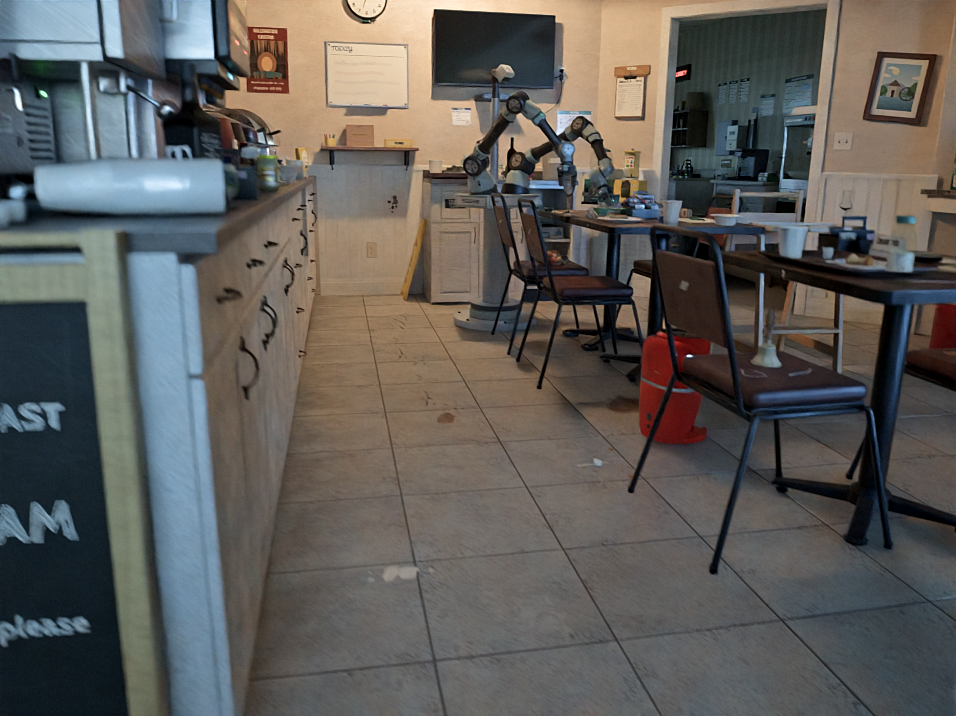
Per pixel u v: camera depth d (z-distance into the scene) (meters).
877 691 1.426
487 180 4.383
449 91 5.511
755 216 3.805
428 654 1.530
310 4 5.184
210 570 1.054
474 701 1.395
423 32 5.373
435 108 5.523
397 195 5.625
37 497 0.918
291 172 3.871
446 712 1.367
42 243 0.867
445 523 2.097
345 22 5.257
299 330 3.227
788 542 2.009
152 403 0.979
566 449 2.660
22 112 1.501
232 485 1.201
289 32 5.204
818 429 2.895
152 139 1.772
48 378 0.896
